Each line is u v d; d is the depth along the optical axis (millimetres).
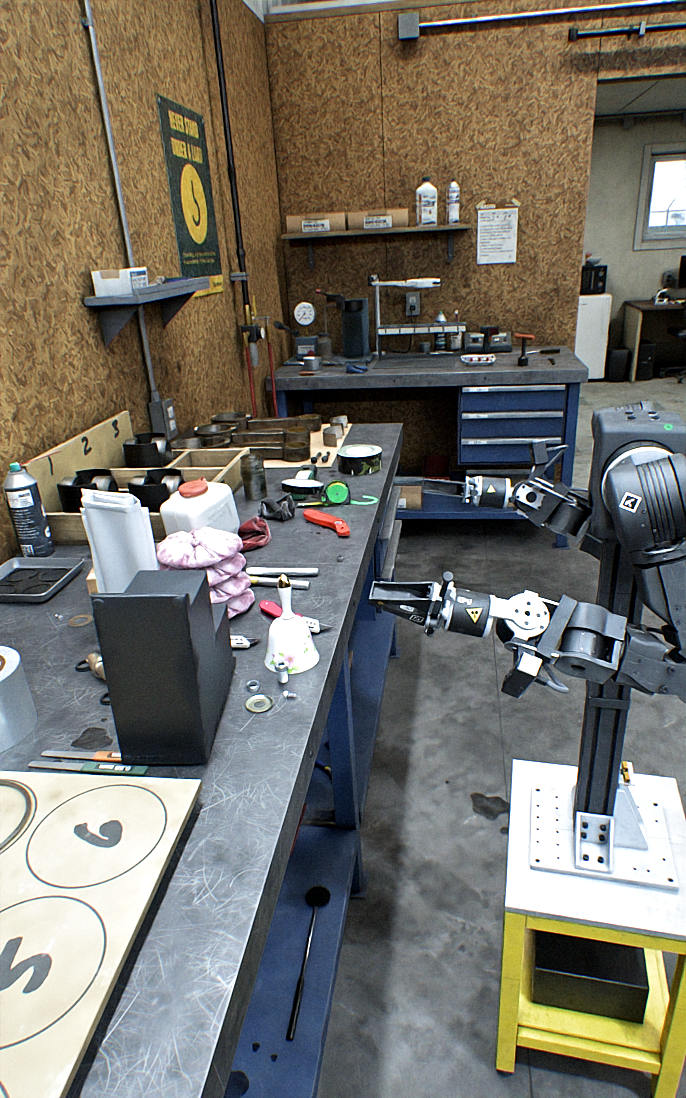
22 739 930
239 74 3011
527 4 3210
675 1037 1194
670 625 838
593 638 857
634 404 1089
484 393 3283
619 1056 1251
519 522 3917
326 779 1811
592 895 1163
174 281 2158
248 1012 1271
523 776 1424
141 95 2091
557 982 1288
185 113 2417
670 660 845
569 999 1300
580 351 7196
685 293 7359
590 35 3178
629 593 1033
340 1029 1451
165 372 2286
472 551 3593
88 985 581
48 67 1618
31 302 1564
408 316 3861
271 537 1528
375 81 3416
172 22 2309
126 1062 553
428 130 3473
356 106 3471
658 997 1327
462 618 873
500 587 3214
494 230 3621
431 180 3565
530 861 1220
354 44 3363
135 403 2075
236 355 3016
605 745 1155
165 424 2170
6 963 603
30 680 1060
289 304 3919
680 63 3229
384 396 4069
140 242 2095
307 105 3497
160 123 2218
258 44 3287
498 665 2637
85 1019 555
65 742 921
